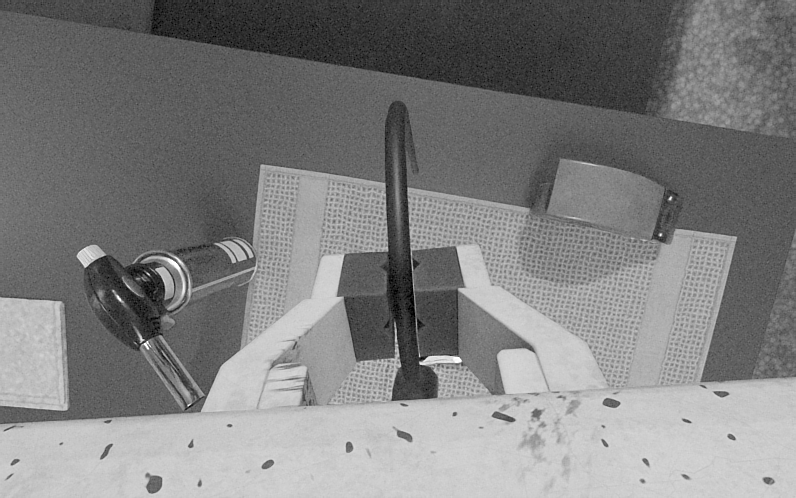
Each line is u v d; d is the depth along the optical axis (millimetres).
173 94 575
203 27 1336
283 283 596
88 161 593
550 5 1269
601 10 1263
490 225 569
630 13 1259
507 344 71
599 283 570
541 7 1271
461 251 90
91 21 1118
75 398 639
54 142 593
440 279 83
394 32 1305
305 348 74
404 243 88
